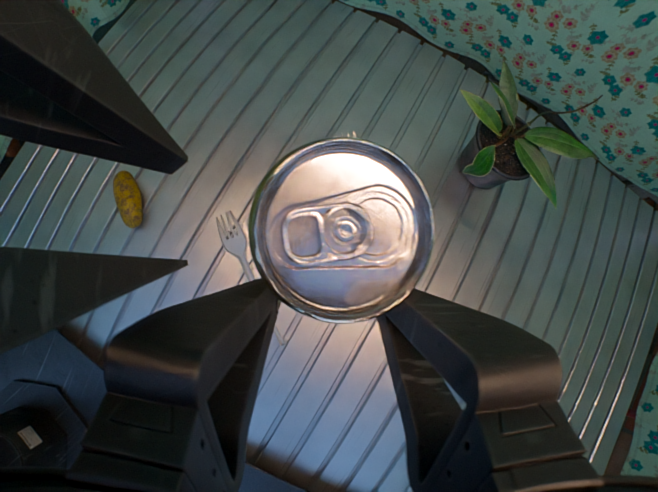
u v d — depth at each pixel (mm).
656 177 574
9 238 513
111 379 54
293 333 530
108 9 561
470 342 67
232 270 536
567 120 618
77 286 54
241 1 609
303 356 526
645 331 576
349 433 513
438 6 533
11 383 425
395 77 604
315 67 595
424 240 101
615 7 383
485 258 568
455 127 598
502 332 71
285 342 538
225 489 69
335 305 100
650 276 595
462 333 72
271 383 516
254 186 556
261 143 567
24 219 516
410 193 103
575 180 609
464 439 59
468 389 60
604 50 439
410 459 87
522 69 559
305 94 586
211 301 87
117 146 80
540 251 579
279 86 585
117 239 528
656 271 602
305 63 595
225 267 536
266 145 567
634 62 434
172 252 532
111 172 544
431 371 100
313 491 494
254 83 582
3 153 527
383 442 514
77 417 428
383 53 624
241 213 550
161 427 51
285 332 529
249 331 88
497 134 460
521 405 57
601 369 557
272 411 510
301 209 95
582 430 540
